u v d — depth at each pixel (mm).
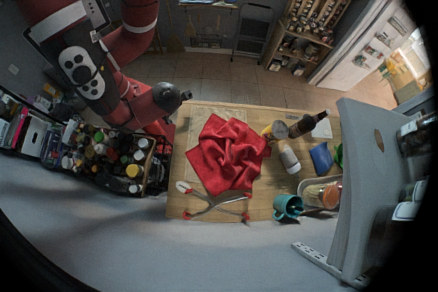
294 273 116
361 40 776
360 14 610
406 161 90
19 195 175
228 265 173
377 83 1846
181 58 1917
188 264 176
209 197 471
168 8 1283
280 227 336
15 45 681
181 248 234
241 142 541
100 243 178
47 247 94
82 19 131
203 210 449
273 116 589
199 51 1951
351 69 1216
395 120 126
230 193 474
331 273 80
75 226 199
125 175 744
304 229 280
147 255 186
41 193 267
